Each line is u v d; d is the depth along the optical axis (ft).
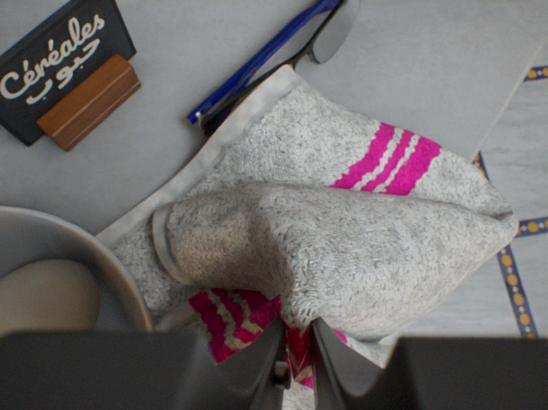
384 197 0.649
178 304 0.773
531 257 3.883
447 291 0.687
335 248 0.501
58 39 0.711
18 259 0.699
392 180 0.769
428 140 0.815
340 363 0.307
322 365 0.335
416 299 0.596
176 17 0.944
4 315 0.530
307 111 0.716
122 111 0.882
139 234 0.803
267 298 0.675
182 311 0.743
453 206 0.681
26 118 0.774
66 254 0.674
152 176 0.848
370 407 0.169
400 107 0.909
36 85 0.741
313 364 0.437
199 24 0.942
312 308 0.429
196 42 0.930
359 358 0.319
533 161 4.128
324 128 0.720
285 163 0.721
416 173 0.790
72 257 0.675
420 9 0.975
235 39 0.936
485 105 0.918
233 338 0.528
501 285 3.806
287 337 0.485
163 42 0.927
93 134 0.866
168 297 0.776
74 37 0.735
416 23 0.965
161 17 0.943
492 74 0.939
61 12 0.686
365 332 0.620
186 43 0.929
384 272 0.525
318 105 0.737
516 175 4.083
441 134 0.896
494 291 3.789
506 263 3.860
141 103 0.888
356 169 0.740
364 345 0.589
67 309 0.567
